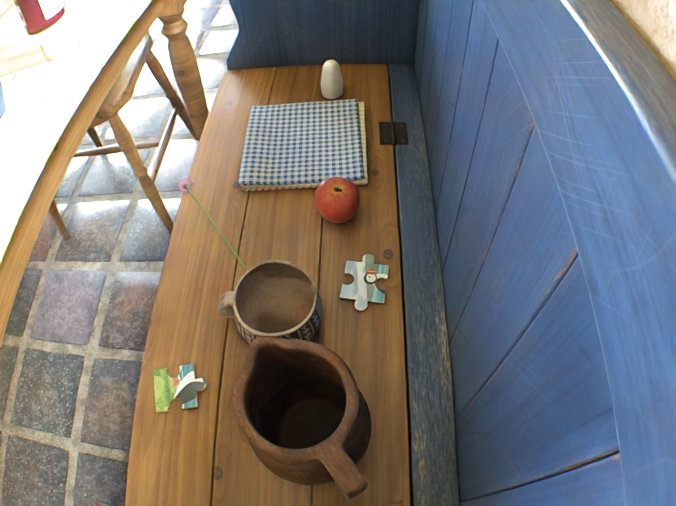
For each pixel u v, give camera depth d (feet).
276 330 1.928
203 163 2.503
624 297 0.492
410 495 1.642
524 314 1.006
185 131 4.830
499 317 1.204
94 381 3.224
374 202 2.339
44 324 3.480
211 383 1.808
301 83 2.909
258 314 1.968
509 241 1.123
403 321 1.983
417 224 2.264
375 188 2.391
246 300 1.940
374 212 2.303
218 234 2.228
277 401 1.640
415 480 1.601
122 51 2.090
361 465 1.636
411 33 2.834
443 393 1.798
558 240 0.818
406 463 1.640
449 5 1.724
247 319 1.934
